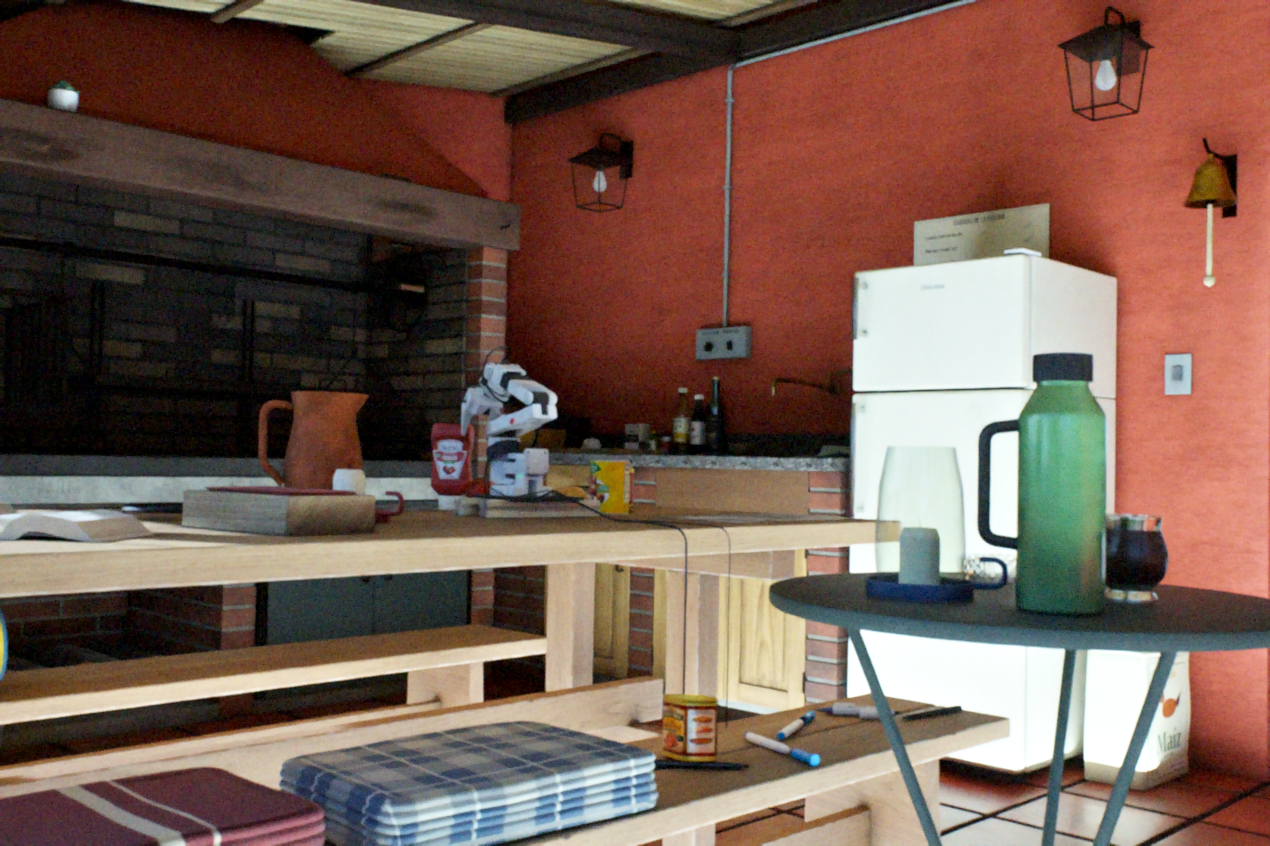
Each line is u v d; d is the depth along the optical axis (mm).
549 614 2524
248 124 4159
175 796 1203
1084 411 1283
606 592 4424
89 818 1123
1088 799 3209
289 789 1369
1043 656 3397
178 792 1219
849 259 4488
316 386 5016
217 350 4715
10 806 1150
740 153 4878
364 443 5163
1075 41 3624
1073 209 3887
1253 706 3459
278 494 1567
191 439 4639
